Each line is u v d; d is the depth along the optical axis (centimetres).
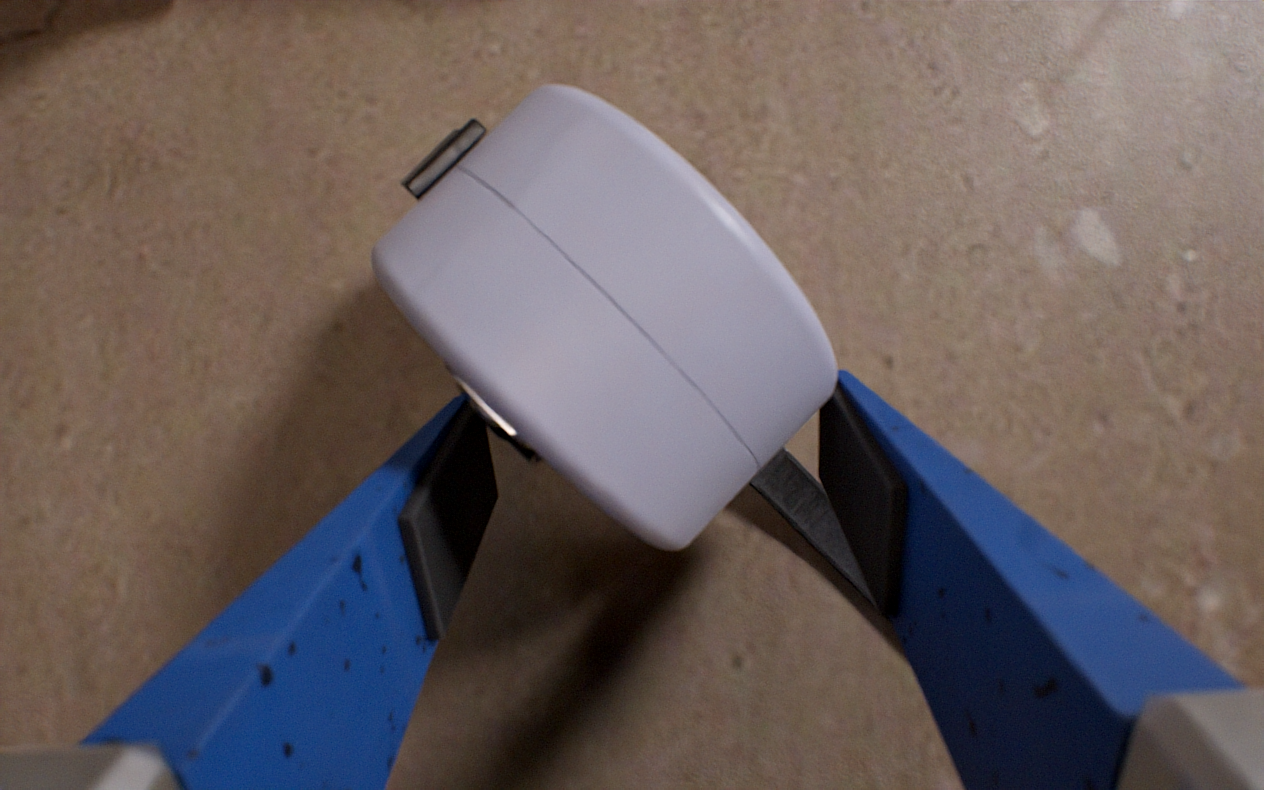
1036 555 5.4
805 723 12.0
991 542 5.6
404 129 13.2
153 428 12.7
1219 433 12.3
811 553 12.3
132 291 13.0
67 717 12.3
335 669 5.9
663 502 7.5
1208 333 12.5
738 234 6.9
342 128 13.2
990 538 5.7
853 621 12.1
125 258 13.1
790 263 12.8
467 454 9.4
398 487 7.5
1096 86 13.0
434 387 12.7
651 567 12.3
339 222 13.0
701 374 7.1
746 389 7.4
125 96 13.4
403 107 13.2
